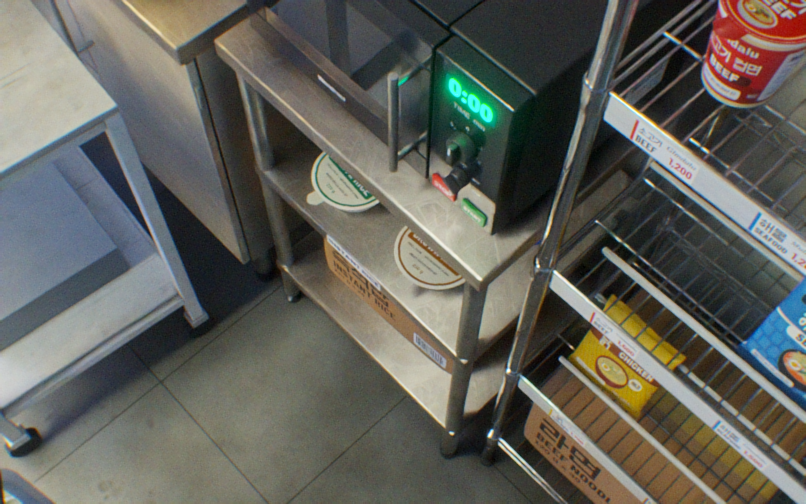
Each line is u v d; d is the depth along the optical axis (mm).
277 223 1920
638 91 1319
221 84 1602
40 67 1493
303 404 2121
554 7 1115
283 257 2046
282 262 2068
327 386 2142
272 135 1823
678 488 1607
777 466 1143
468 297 1378
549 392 1686
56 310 1960
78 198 1998
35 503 1368
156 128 1910
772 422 1566
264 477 2040
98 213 2097
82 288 1965
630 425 1660
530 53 1081
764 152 1505
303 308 2234
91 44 1849
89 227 1964
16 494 1315
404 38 1122
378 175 1349
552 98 1094
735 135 1531
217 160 1748
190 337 2195
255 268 2239
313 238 2120
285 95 1415
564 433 1717
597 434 1650
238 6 1498
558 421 1586
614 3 832
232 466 2051
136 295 2002
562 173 1075
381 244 1681
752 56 854
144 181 1640
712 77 916
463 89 1092
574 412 1669
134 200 2371
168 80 1629
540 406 1606
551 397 1583
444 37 1094
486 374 1970
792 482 1136
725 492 1605
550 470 1875
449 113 1155
